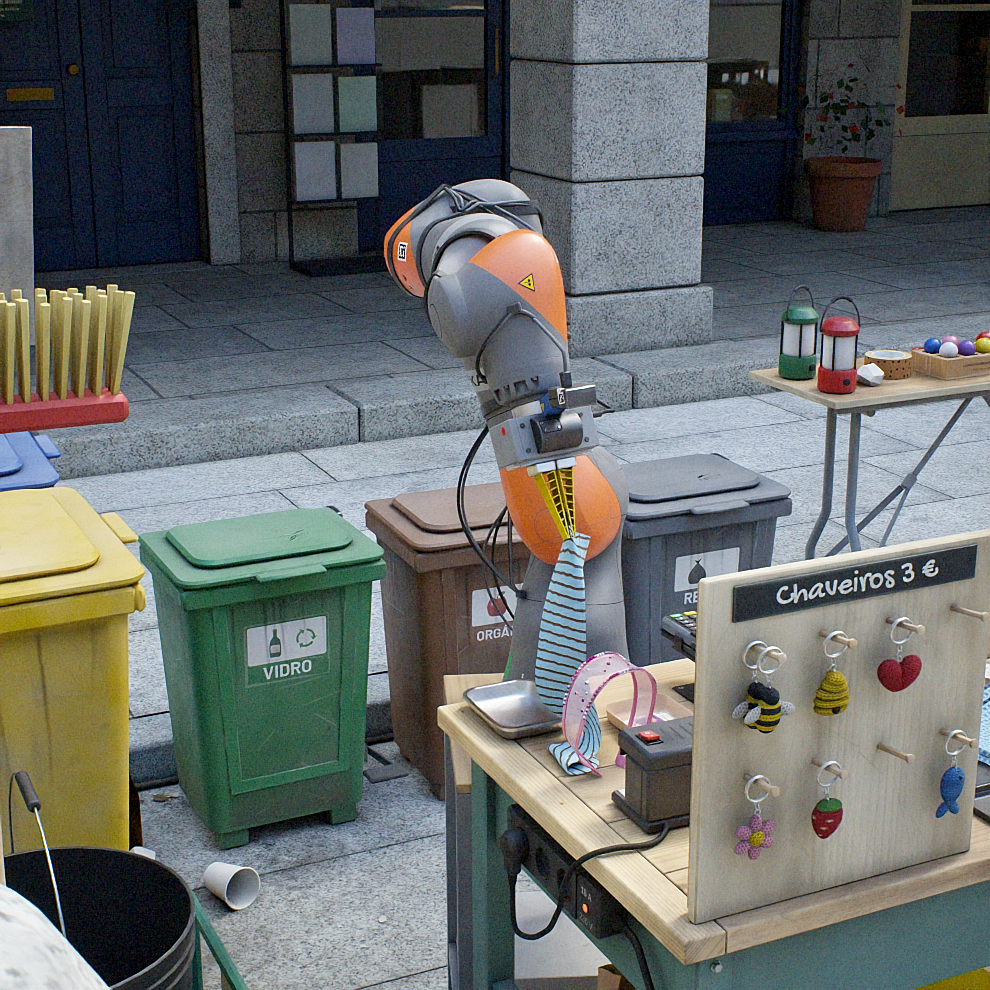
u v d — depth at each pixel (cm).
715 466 389.3
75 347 158.7
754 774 167.5
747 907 171.9
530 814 197.5
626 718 217.1
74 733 247.3
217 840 347.4
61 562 242.0
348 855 343.9
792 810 171.0
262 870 337.9
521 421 198.4
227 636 328.9
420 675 357.4
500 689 222.6
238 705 335.2
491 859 222.2
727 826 167.8
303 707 342.1
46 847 192.3
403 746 378.5
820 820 168.4
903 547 168.4
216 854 344.2
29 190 194.5
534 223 237.2
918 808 178.6
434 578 346.5
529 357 197.9
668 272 699.1
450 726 217.5
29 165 193.4
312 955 308.4
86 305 155.3
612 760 205.6
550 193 688.6
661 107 677.1
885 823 177.1
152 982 197.5
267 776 343.2
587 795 196.7
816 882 175.1
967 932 190.1
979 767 200.2
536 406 199.6
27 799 197.7
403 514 360.9
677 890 176.1
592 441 202.1
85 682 245.5
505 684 222.9
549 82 676.8
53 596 237.8
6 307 152.4
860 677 170.1
